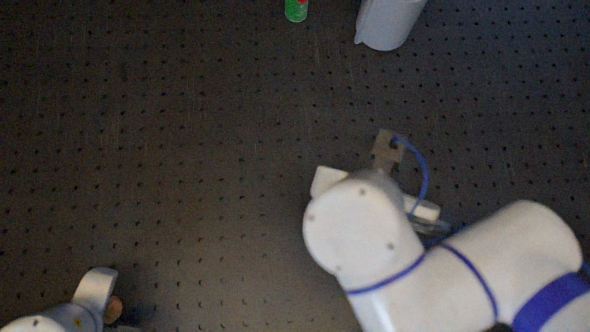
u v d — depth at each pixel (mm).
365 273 387
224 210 983
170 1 1144
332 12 1166
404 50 1143
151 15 1128
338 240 390
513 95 1122
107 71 1071
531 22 1195
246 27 1135
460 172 1047
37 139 1007
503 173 1053
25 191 969
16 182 974
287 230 978
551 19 1202
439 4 1195
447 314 391
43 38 1088
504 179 1049
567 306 368
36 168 986
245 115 1058
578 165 1072
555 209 1033
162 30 1116
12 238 937
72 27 1102
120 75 1070
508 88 1127
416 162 1048
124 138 1021
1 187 968
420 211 552
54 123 1022
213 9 1145
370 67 1121
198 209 980
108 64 1090
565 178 1059
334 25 1153
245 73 1093
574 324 358
